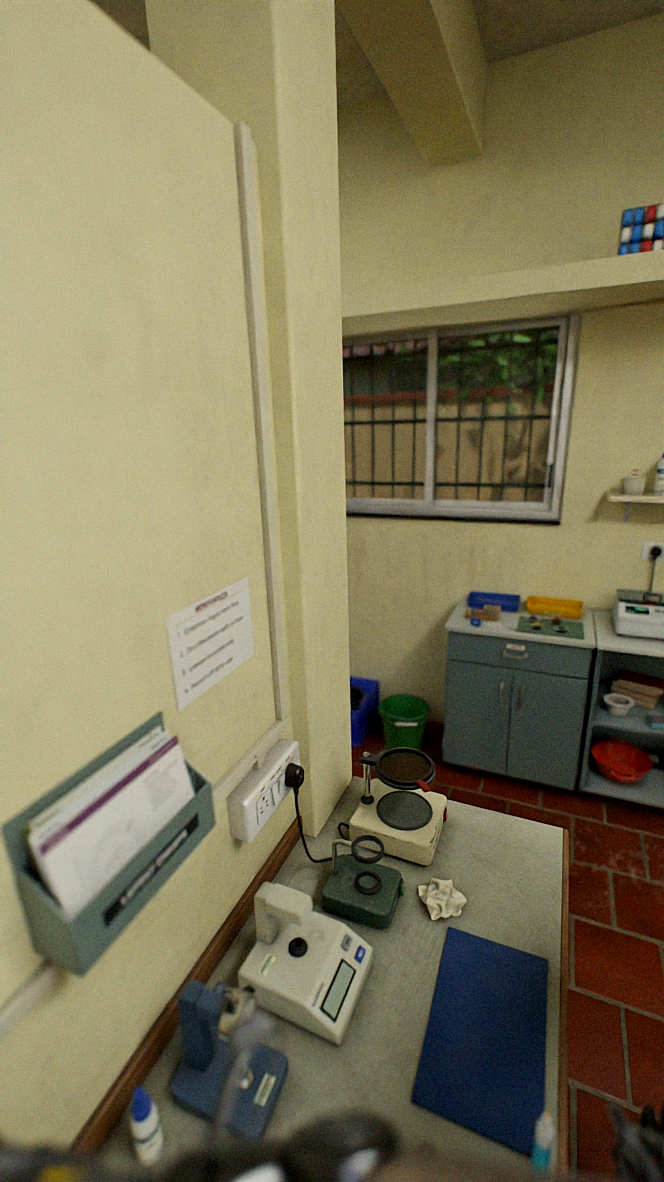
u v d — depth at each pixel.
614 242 2.094
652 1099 1.348
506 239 2.236
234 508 0.845
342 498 1.140
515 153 2.138
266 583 0.962
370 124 2.316
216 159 0.726
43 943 0.558
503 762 2.461
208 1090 0.716
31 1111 0.590
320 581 1.074
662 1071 1.405
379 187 2.373
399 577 2.889
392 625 2.993
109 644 0.631
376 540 2.880
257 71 0.775
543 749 2.362
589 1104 1.342
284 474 0.951
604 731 2.668
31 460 0.517
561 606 2.546
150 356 0.648
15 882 0.543
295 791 1.022
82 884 0.559
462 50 1.718
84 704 0.605
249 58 0.774
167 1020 0.786
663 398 2.177
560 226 2.149
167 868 0.655
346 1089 0.733
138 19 1.804
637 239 1.780
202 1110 0.696
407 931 0.957
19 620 0.521
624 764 2.495
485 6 1.798
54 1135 0.624
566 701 2.255
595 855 2.100
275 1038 0.797
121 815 0.611
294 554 0.992
